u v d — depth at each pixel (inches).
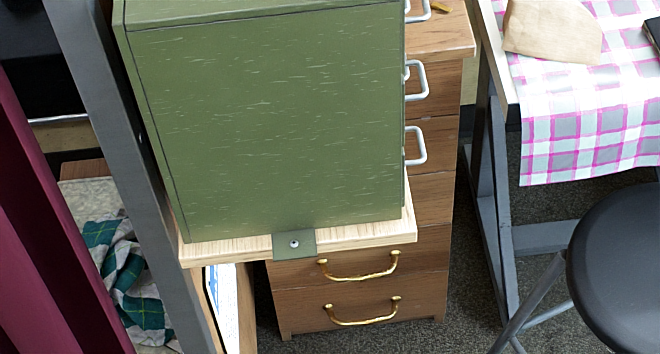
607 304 53.15
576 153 49.97
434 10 50.51
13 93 28.71
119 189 31.57
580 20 49.97
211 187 31.15
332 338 73.97
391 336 73.76
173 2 25.64
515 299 71.70
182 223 32.57
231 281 53.03
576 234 56.44
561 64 49.51
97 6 26.36
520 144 84.77
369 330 74.20
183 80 27.11
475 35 76.23
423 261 65.43
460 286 76.14
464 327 73.86
